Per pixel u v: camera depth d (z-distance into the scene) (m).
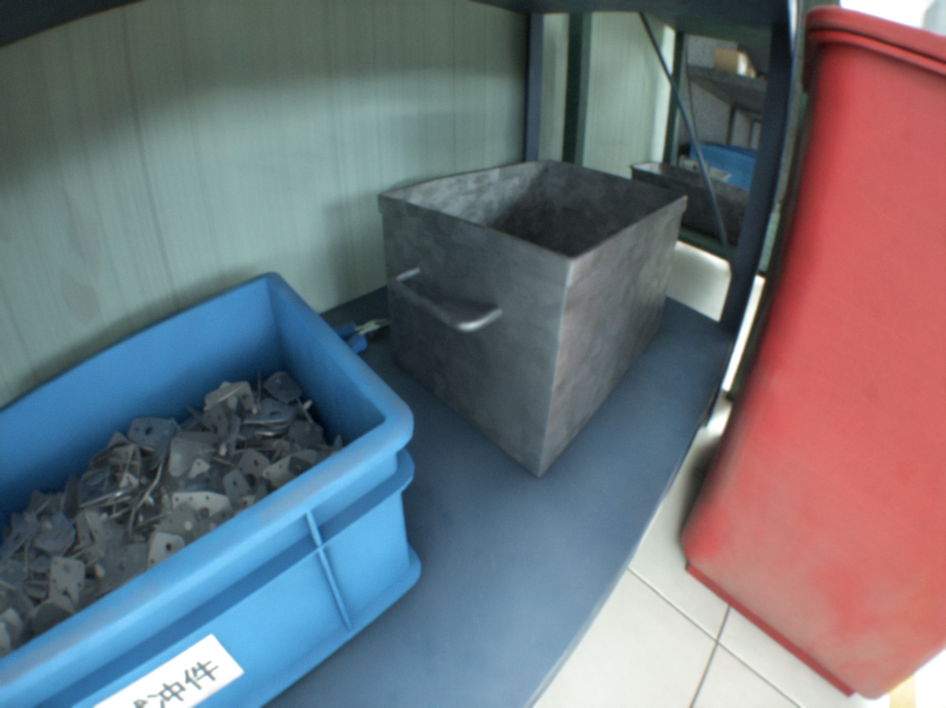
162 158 0.323
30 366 0.270
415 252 0.338
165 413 0.284
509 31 0.582
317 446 0.271
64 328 0.293
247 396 0.305
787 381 0.223
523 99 0.665
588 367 0.305
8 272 0.229
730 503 0.288
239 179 0.394
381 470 0.185
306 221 0.474
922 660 0.132
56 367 0.295
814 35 0.140
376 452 0.165
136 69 0.268
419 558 0.256
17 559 0.163
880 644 0.167
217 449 0.261
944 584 0.120
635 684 0.289
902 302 0.136
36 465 0.202
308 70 0.400
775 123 0.353
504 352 0.291
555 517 0.278
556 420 0.289
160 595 0.107
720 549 0.306
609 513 0.277
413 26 0.467
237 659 0.156
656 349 0.449
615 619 0.341
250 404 0.306
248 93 0.363
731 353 0.477
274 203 0.435
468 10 0.513
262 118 0.386
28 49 0.177
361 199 0.520
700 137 1.527
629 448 0.327
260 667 0.170
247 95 0.363
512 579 0.242
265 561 0.151
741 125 2.349
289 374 0.341
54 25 0.181
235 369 0.323
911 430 0.142
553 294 0.238
